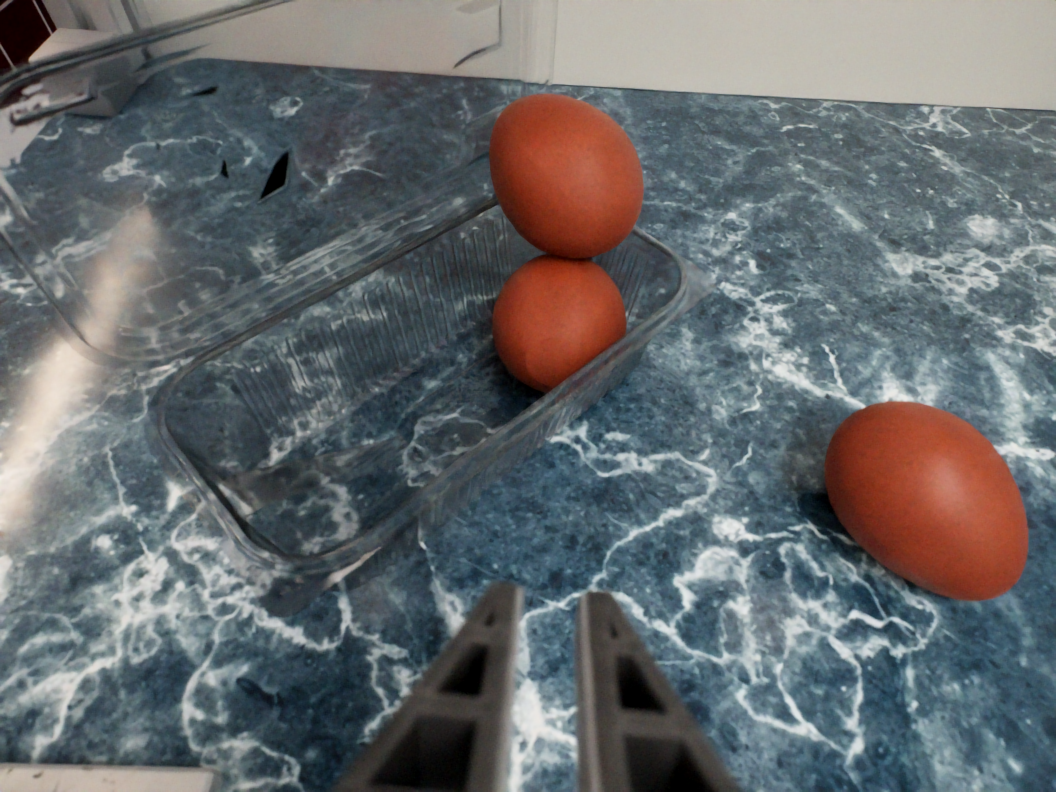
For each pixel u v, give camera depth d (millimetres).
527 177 255
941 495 225
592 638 97
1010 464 299
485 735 78
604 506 277
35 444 282
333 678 232
